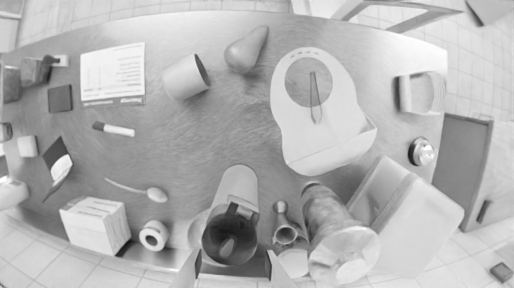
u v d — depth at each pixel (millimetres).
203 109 490
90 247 451
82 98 469
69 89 455
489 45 1269
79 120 485
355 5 474
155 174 521
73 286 356
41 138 491
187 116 493
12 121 473
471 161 654
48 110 474
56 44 433
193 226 519
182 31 450
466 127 689
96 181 524
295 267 435
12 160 504
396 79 482
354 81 482
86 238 445
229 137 505
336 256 283
